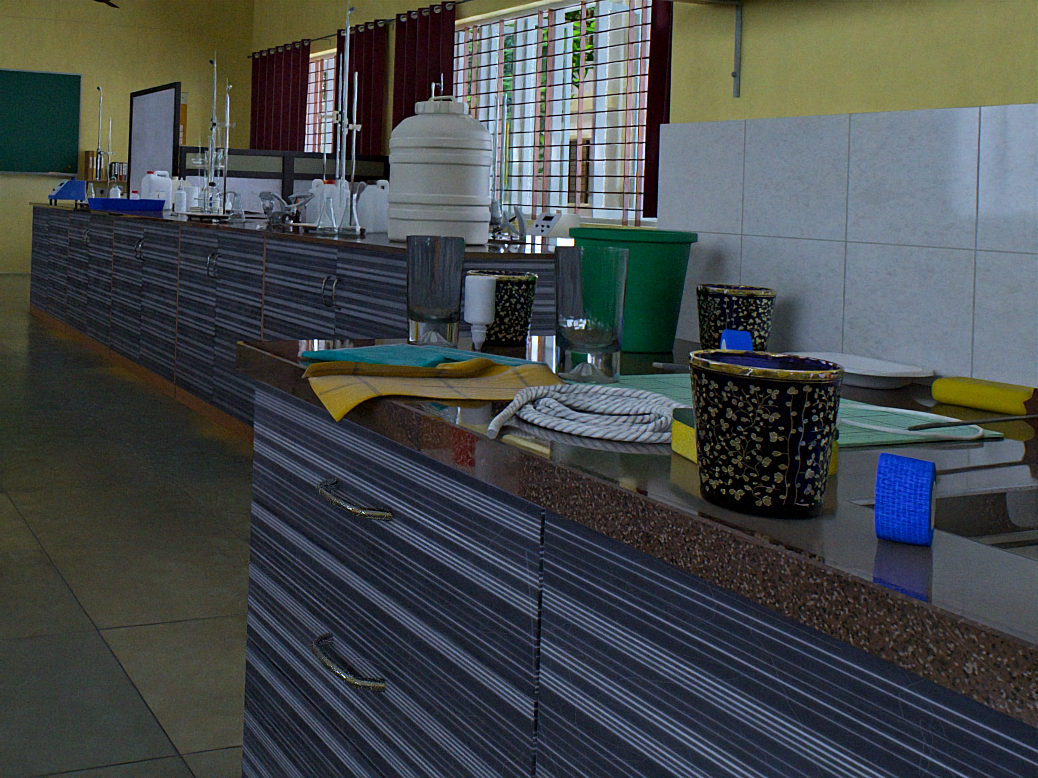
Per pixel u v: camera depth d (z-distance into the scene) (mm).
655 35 7086
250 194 9886
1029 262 1079
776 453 645
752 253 1396
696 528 653
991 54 1128
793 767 609
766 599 604
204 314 5134
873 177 1241
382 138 10649
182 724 2171
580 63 7977
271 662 1270
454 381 1078
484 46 9403
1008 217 1100
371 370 1094
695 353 707
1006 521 743
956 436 886
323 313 3984
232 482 3971
